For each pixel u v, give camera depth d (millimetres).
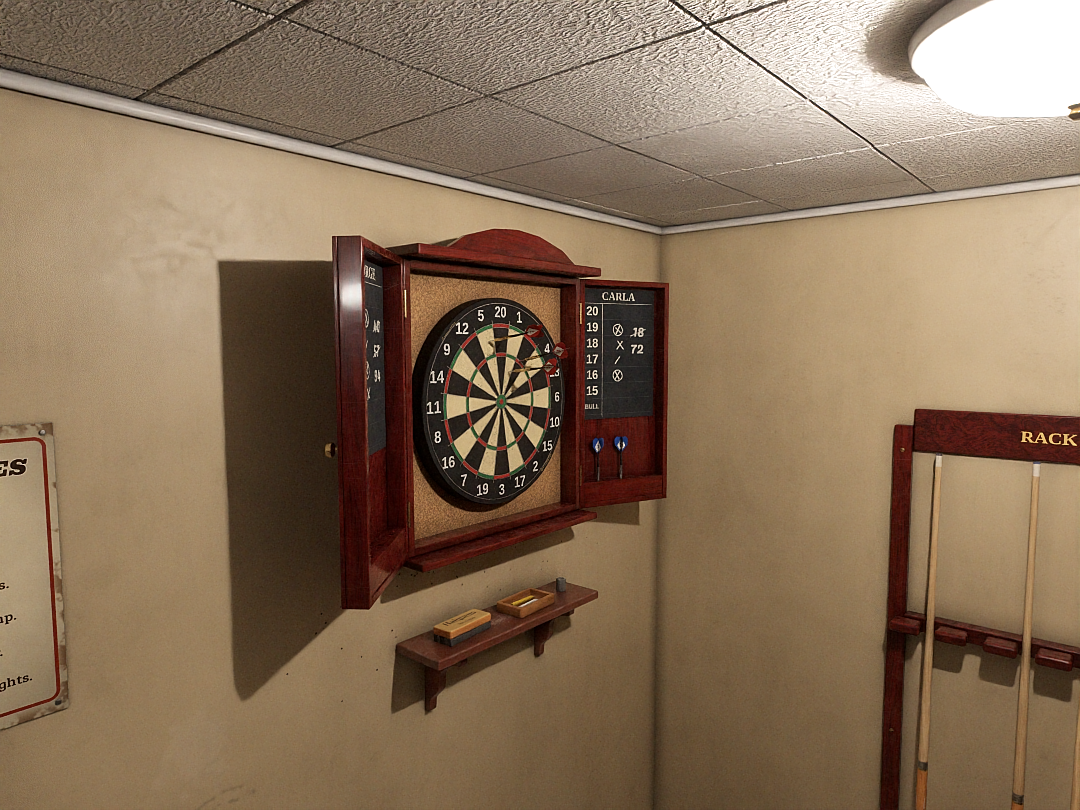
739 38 815
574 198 1701
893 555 1740
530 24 777
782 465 1926
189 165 1084
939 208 1646
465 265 1445
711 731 2119
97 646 1022
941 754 1716
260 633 1212
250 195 1160
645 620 2171
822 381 1843
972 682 1664
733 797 2086
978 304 1608
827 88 974
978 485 1630
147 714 1079
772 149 1276
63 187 961
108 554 1026
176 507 1096
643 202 1742
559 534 1826
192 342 1101
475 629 1476
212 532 1140
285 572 1242
